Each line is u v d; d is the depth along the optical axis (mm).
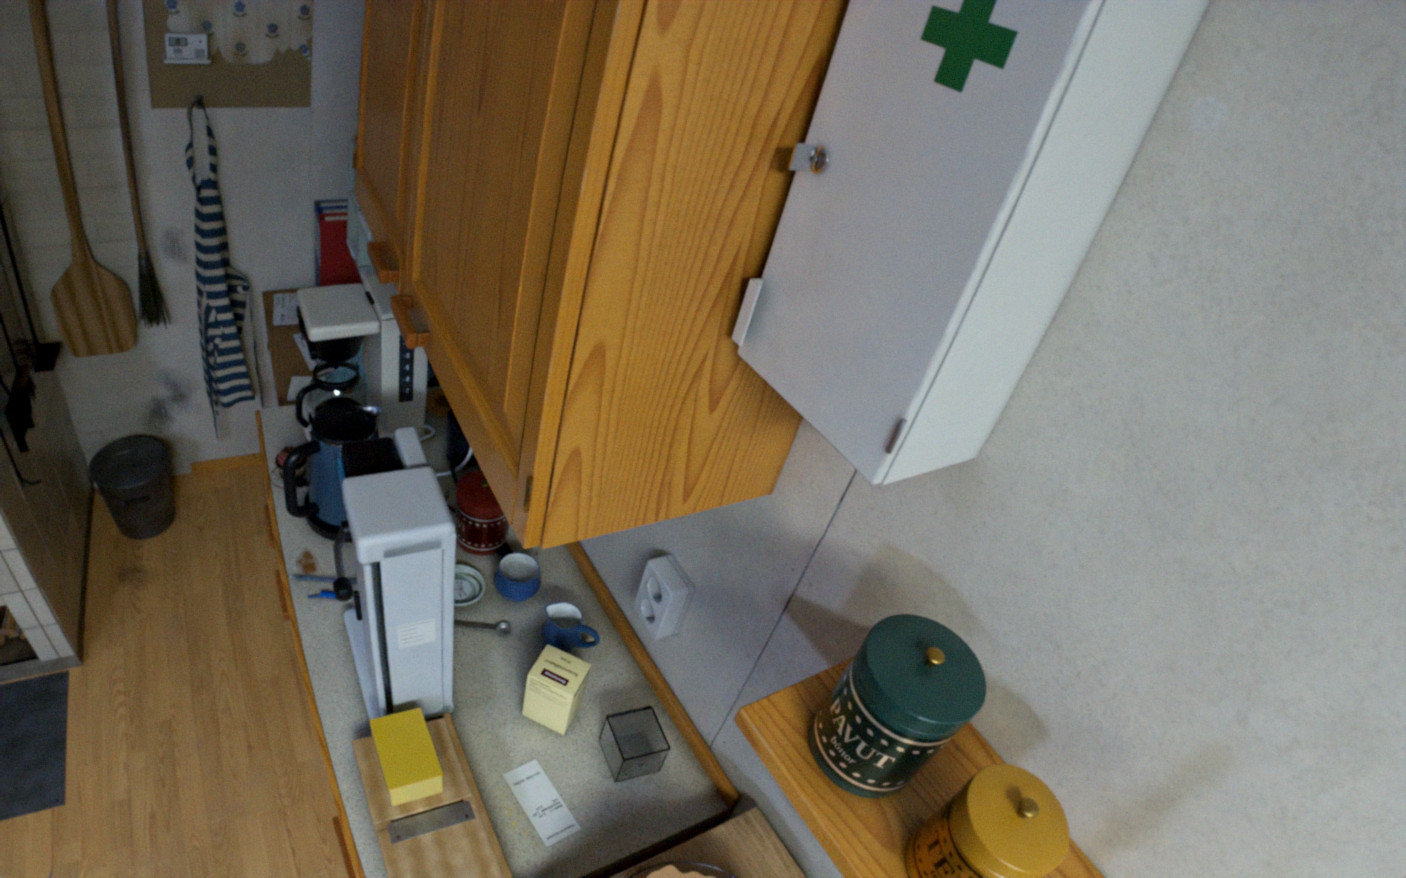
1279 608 402
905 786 569
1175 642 467
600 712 1111
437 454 1510
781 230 570
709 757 1055
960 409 529
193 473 2385
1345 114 330
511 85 563
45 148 1546
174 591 1990
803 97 520
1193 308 430
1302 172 356
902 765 516
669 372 637
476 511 1244
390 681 916
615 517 728
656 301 578
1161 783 482
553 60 491
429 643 898
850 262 514
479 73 626
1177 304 439
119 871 1341
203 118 1738
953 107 414
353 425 1184
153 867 1375
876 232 488
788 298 577
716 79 473
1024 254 442
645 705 1143
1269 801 411
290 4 1684
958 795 480
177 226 1875
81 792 1445
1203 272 420
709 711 1059
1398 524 338
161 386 2138
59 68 1459
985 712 628
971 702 498
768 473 825
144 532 2084
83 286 1770
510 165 584
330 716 976
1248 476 413
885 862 507
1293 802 397
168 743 1620
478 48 622
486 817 871
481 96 627
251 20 1656
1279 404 391
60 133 1508
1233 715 432
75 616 1724
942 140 427
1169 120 419
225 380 2131
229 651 1894
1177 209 427
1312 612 384
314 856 1521
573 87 483
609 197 493
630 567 1207
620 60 431
